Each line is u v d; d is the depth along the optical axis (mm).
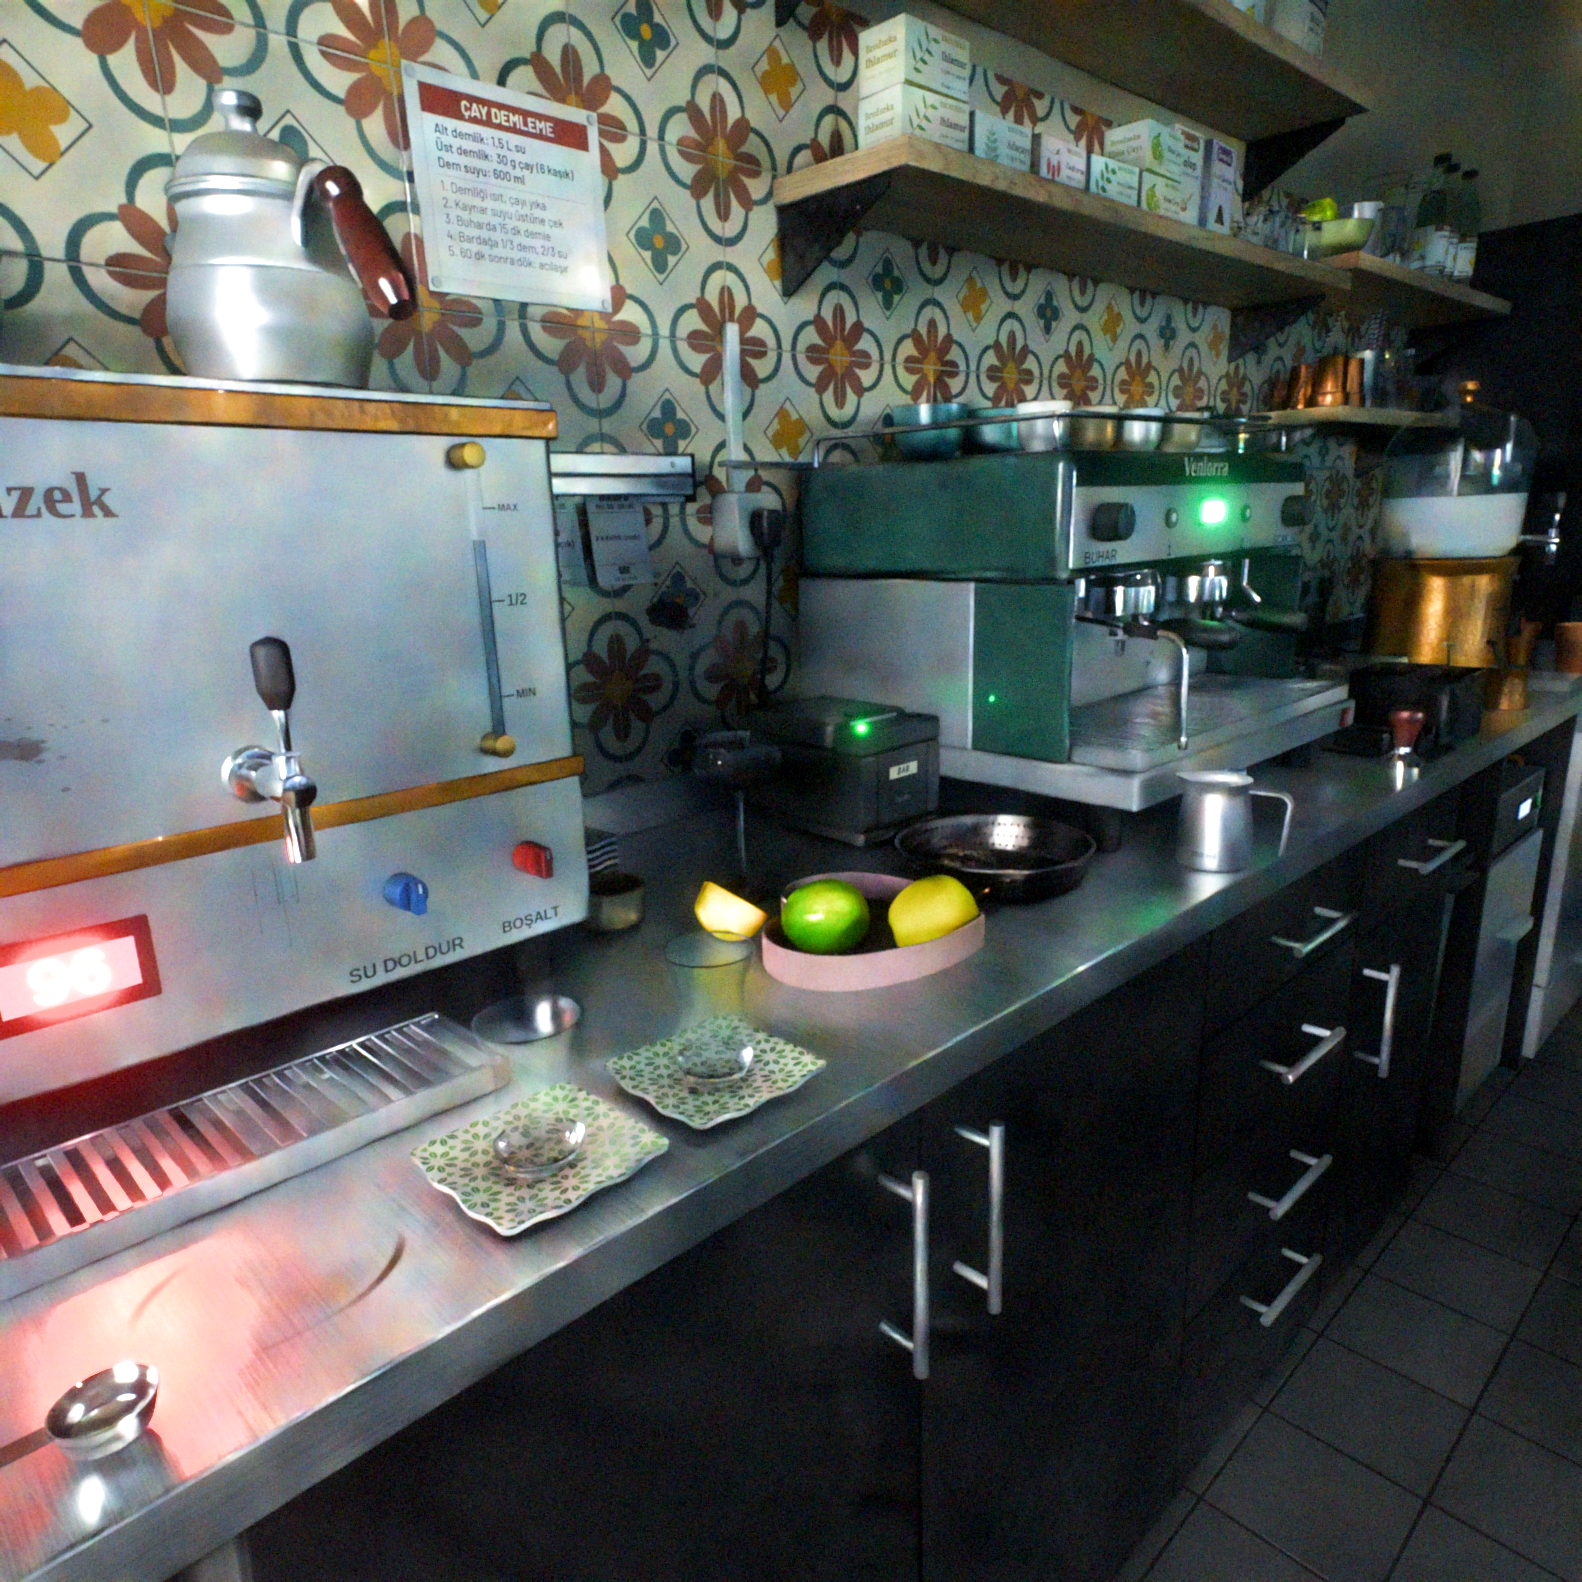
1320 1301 1651
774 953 915
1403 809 1471
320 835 753
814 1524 819
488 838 845
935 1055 793
